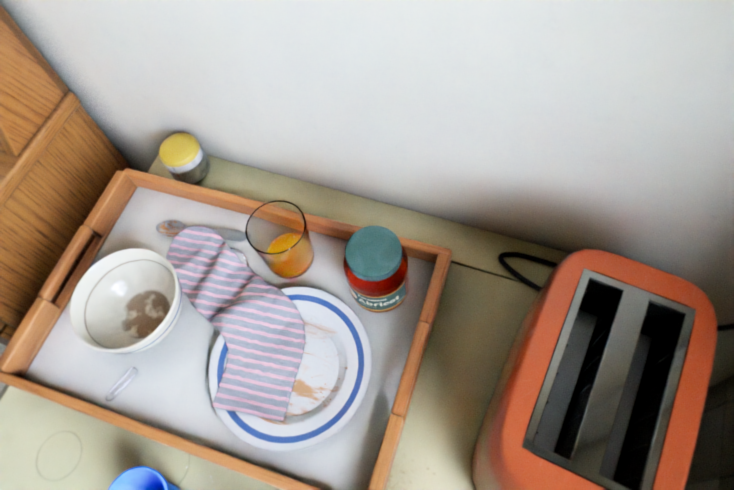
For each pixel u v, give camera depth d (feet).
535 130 1.886
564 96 1.709
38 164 2.709
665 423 1.542
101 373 2.326
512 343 2.264
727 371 2.950
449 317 2.395
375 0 1.652
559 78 1.656
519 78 1.712
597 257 1.796
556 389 1.836
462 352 2.319
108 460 2.252
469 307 2.408
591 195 2.080
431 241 2.576
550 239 2.450
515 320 2.361
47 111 2.675
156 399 2.251
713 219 1.950
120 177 2.641
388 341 2.271
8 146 2.554
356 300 2.303
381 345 2.266
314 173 2.707
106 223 2.615
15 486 2.239
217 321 2.310
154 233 2.628
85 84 2.766
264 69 2.136
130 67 2.475
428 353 2.331
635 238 2.215
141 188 2.760
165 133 2.915
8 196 2.561
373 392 2.180
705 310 1.682
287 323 2.315
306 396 2.180
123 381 2.300
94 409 2.163
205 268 2.489
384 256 2.067
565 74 1.635
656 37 1.427
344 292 2.391
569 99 1.713
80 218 3.067
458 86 1.837
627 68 1.540
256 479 2.163
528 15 1.507
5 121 2.480
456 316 2.394
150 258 2.336
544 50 1.588
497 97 1.816
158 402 2.244
